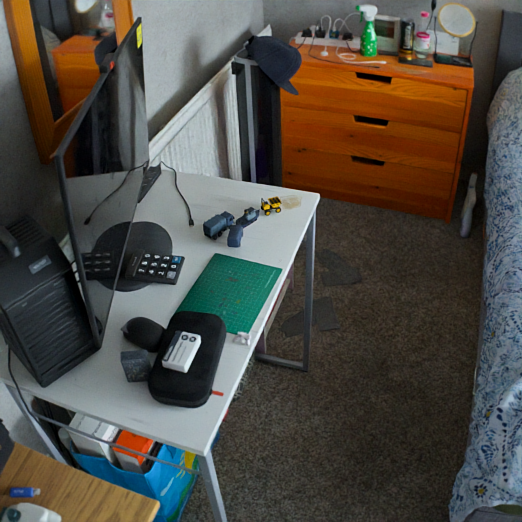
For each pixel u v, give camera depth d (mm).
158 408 987
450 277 2236
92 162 922
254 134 1937
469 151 2668
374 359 1946
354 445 1690
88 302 941
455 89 2078
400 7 2314
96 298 985
